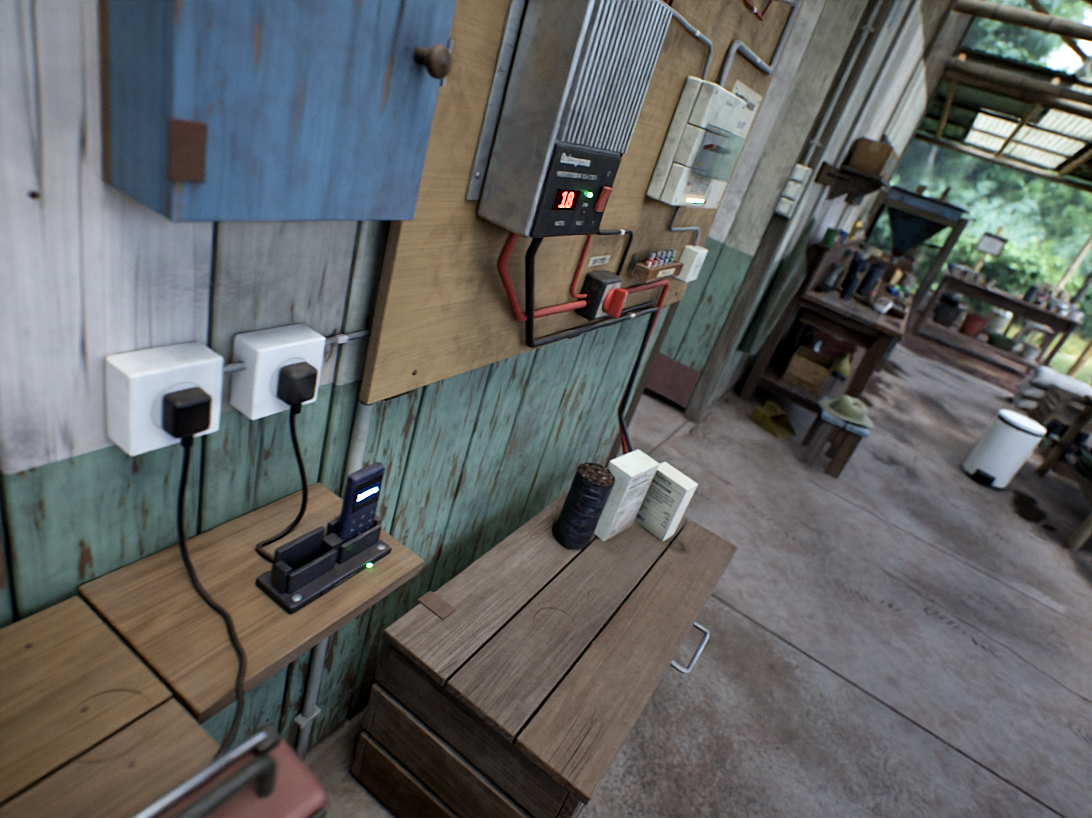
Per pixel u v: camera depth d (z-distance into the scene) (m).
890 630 2.272
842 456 3.252
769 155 2.849
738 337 3.218
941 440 4.410
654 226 1.359
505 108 0.740
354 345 0.799
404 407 0.961
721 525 2.546
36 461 0.532
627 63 0.765
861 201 4.919
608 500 1.427
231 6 0.408
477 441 1.231
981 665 2.255
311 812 0.393
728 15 1.166
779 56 1.475
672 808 1.426
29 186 0.439
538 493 1.698
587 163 0.797
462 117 0.703
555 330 1.184
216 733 0.951
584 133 0.754
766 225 2.931
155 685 0.561
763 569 2.364
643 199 1.239
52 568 0.592
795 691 1.863
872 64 2.770
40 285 0.473
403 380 0.848
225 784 0.352
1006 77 5.729
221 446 0.694
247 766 0.364
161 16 0.392
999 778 1.808
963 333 7.727
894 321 3.633
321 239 0.675
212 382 0.593
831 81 2.657
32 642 0.561
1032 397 5.892
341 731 1.351
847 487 3.240
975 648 2.336
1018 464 3.808
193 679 0.576
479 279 0.886
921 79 4.574
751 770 1.578
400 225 0.705
